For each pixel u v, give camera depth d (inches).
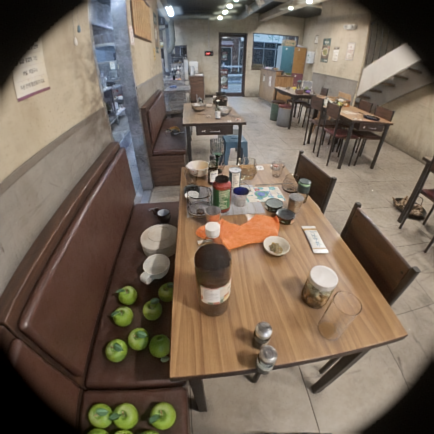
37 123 25.44
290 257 32.55
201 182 50.58
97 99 44.55
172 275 42.78
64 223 28.02
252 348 22.33
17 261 21.24
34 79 23.75
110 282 41.29
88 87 40.10
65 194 32.00
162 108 124.81
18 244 21.65
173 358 21.41
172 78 200.11
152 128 90.49
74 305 26.22
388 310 25.26
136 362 30.06
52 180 28.76
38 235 25.25
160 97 117.93
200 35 267.85
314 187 47.72
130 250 47.91
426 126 132.03
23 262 21.62
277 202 42.16
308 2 138.99
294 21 266.73
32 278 20.93
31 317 18.36
